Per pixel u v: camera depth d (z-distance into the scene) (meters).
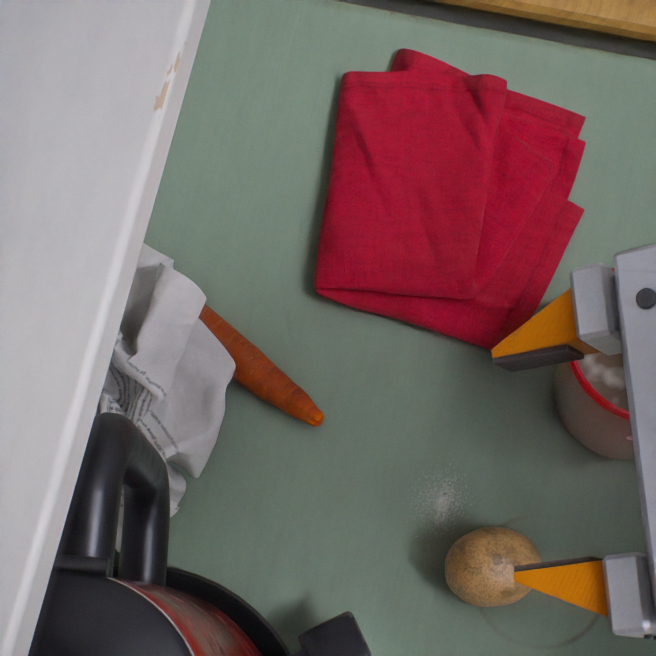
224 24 0.933
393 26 0.928
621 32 0.931
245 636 0.775
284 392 0.850
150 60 0.429
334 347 0.873
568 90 0.912
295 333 0.876
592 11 0.927
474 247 0.857
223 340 0.854
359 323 0.876
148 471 0.728
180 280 0.823
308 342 0.874
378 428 0.858
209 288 0.885
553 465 0.849
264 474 0.853
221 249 0.892
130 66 0.429
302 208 0.897
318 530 0.843
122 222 0.416
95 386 0.412
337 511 0.846
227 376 0.848
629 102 0.909
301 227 0.894
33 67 0.430
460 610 0.828
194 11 0.436
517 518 0.841
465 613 0.828
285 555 0.840
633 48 0.976
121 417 0.678
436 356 0.869
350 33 0.928
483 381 0.864
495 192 0.880
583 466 0.848
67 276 0.412
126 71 0.428
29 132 0.424
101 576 0.624
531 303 0.867
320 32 0.929
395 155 0.882
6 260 0.414
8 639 0.385
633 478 0.845
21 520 0.393
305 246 0.891
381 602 0.831
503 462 0.850
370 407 0.862
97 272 0.412
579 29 0.941
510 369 0.511
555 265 0.877
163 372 0.824
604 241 0.885
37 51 0.431
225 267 0.889
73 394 0.403
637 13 0.925
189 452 0.836
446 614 0.828
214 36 0.931
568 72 0.915
